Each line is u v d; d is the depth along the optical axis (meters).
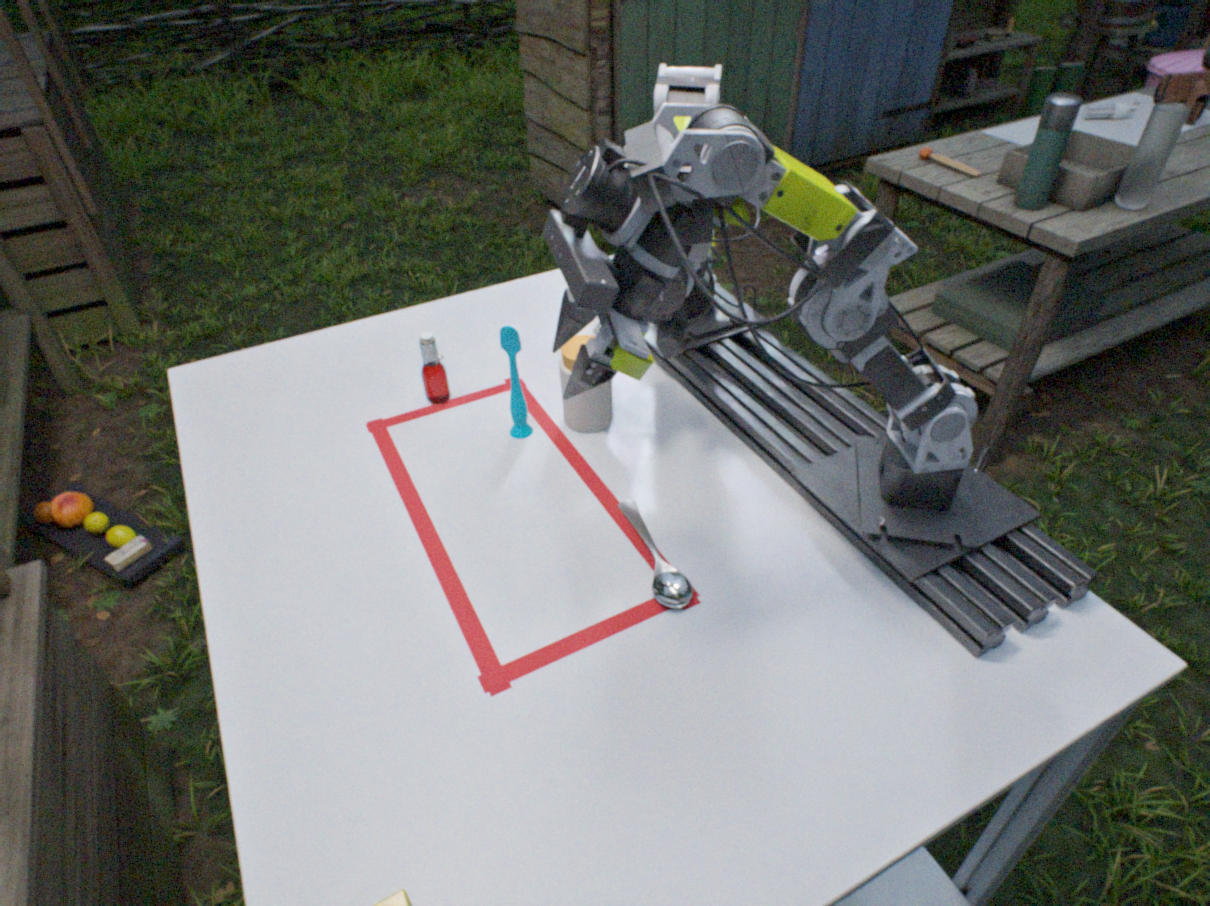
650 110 3.310
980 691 0.766
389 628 0.844
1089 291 2.430
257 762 0.727
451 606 0.865
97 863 1.117
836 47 3.602
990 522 0.883
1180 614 1.860
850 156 4.107
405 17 7.003
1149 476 2.240
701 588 0.877
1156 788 1.502
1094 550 2.026
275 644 0.831
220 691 0.788
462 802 0.692
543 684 0.784
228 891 1.409
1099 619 0.830
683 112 0.635
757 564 0.903
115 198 3.753
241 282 3.350
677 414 1.134
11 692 1.074
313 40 5.737
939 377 0.816
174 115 5.064
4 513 1.755
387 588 0.888
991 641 0.784
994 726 0.736
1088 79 4.898
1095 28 4.449
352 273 3.338
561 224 0.668
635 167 0.595
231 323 3.073
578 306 0.618
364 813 0.686
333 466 1.061
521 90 5.252
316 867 0.652
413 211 3.896
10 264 2.399
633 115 3.285
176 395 1.204
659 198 0.585
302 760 0.727
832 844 0.656
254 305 3.185
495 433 1.109
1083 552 2.021
